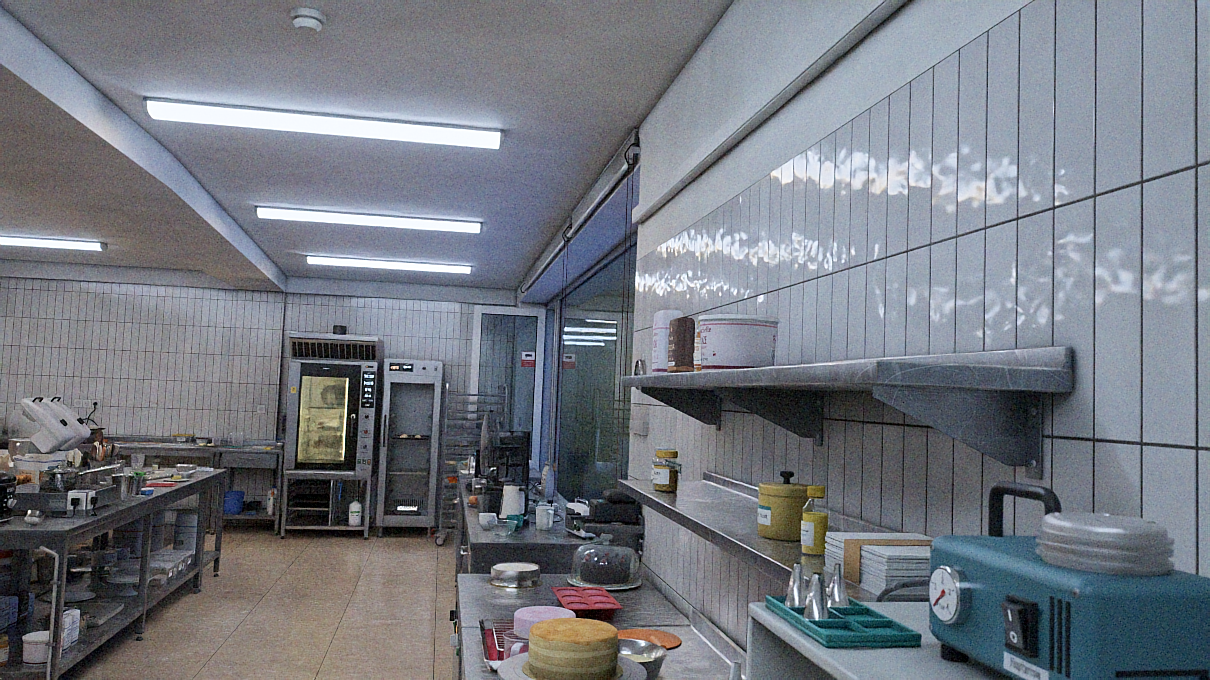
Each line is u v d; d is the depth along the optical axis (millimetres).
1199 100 978
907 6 1635
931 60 1542
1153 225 1033
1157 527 627
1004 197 1315
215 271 8414
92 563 6221
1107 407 1090
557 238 6662
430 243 7419
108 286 9802
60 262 9666
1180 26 1009
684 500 2169
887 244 1659
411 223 6280
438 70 3372
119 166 4341
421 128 4029
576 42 3050
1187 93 994
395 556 8434
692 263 2985
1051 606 621
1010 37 1320
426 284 10346
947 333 1446
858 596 1160
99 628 4931
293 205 6054
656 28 2908
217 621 5922
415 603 6631
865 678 700
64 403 9658
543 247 7393
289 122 3938
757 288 2345
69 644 4526
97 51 3315
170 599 6459
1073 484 1141
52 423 6240
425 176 5072
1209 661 604
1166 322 1007
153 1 2854
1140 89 1064
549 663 1747
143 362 9822
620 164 4285
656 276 3492
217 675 4842
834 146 1914
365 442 9273
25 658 4265
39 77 3227
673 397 2601
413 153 4583
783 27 2259
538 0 2735
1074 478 1140
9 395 9567
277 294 10046
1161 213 1022
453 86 3543
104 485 5119
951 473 1414
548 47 3104
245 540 8962
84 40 3211
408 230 6844
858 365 1148
